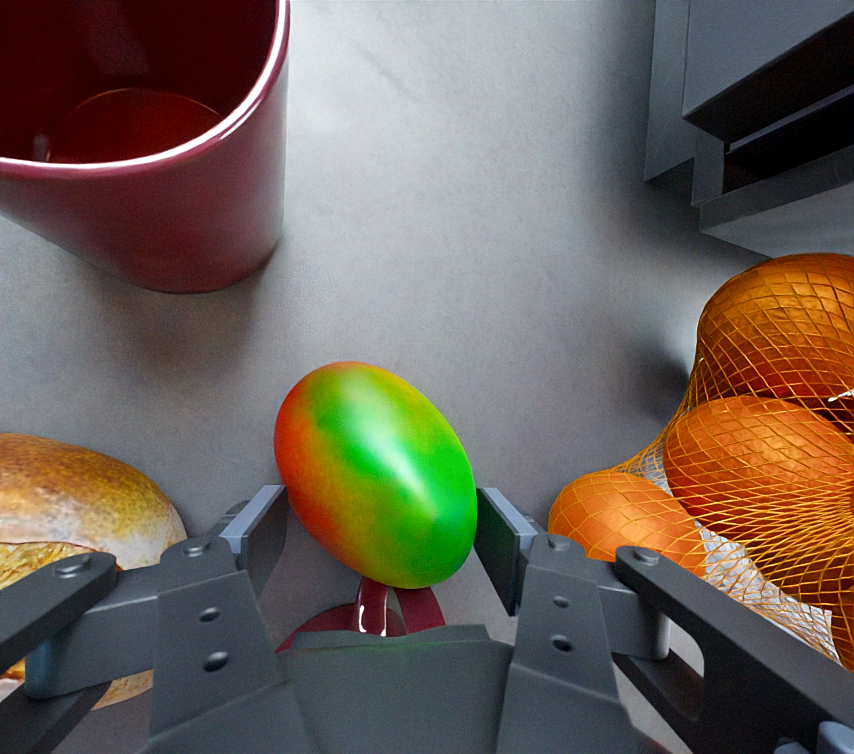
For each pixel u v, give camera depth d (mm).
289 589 162
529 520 108
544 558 77
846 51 124
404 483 94
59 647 59
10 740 53
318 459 102
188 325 143
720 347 182
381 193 173
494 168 198
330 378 116
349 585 173
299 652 50
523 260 208
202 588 54
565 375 223
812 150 172
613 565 85
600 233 231
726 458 159
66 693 60
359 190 169
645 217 248
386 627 157
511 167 202
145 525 114
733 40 142
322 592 168
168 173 61
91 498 104
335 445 101
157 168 59
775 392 175
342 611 166
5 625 51
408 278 180
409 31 176
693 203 194
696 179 194
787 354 160
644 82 243
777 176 162
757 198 168
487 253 198
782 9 128
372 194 171
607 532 165
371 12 168
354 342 170
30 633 51
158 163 59
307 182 159
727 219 179
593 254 229
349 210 167
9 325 123
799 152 174
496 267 200
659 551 156
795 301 157
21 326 124
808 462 145
